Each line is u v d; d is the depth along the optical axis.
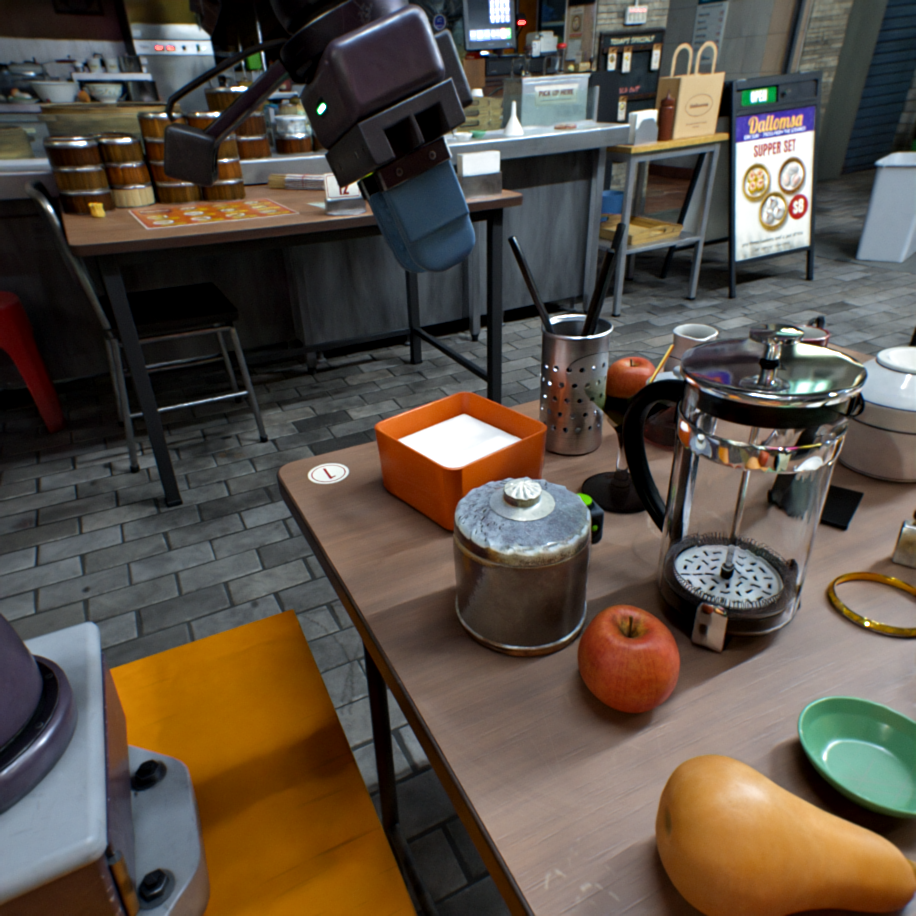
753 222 3.673
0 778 0.427
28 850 0.414
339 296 3.007
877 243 4.125
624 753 0.440
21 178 2.232
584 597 0.521
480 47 5.231
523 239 3.293
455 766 0.436
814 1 5.728
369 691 0.904
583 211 3.377
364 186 0.406
